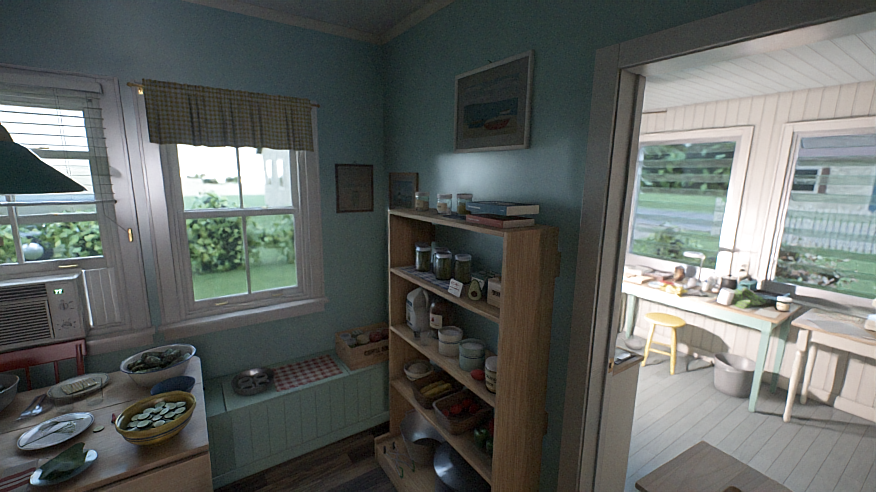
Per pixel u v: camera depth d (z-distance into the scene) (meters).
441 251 1.827
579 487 1.484
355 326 2.735
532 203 1.549
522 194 1.590
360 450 2.301
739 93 2.956
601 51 1.228
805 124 2.802
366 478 2.092
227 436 2.007
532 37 1.473
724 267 3.303
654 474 1.323
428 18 2.040
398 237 2.044
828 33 0.879
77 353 1.793
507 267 1.295
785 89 2.809
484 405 1.871
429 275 1.887
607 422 1.672
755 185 3.089
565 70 1.363
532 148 1.523
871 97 2.543
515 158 1.605
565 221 1.422
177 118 1.892
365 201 2.610
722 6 0.966
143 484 1.195
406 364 2.194
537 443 1.569
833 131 2.702
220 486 2.022
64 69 1.702
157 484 1.217
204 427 1.389
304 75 2.265
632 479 2.114
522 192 1.589
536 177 1.519
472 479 1.599
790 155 2.900
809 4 0.827
